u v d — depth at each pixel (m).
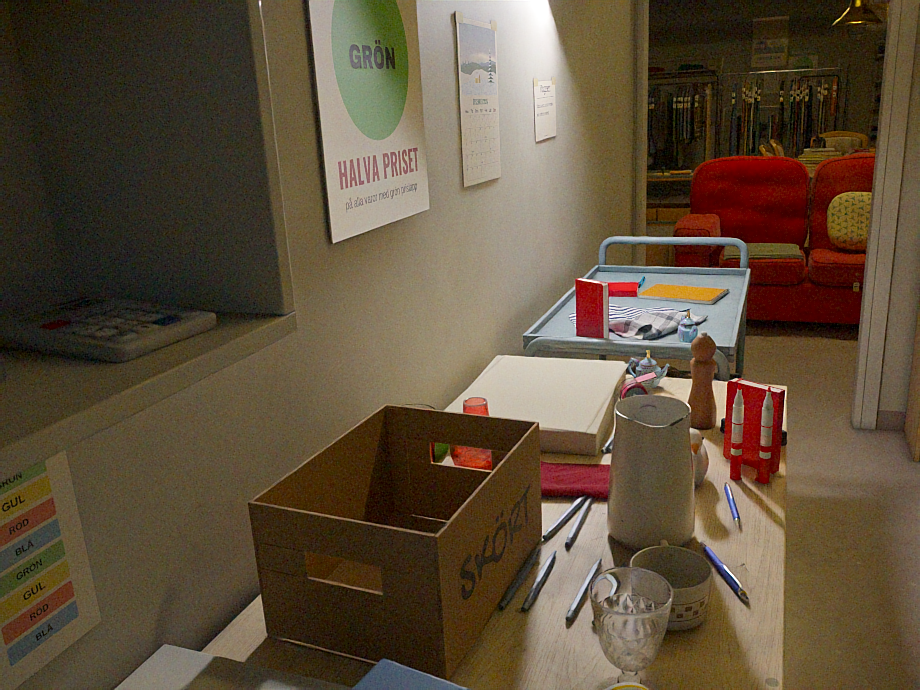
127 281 0.722
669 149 13.128
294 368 1.132
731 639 0.930
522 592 1.038
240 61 0.620
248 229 0.661
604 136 2.966
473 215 1.754
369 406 1.350
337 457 1.084
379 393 1.382
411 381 1.502
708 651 0.912
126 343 0.572
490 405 1.544
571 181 2.545
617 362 1.750
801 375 4.225
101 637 0.827
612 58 3.019
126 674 0.863
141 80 0.656
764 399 1.294
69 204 0.720
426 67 1.484
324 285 1.194
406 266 1.453
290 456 1.135
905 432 3.454
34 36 0.681
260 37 0.621
